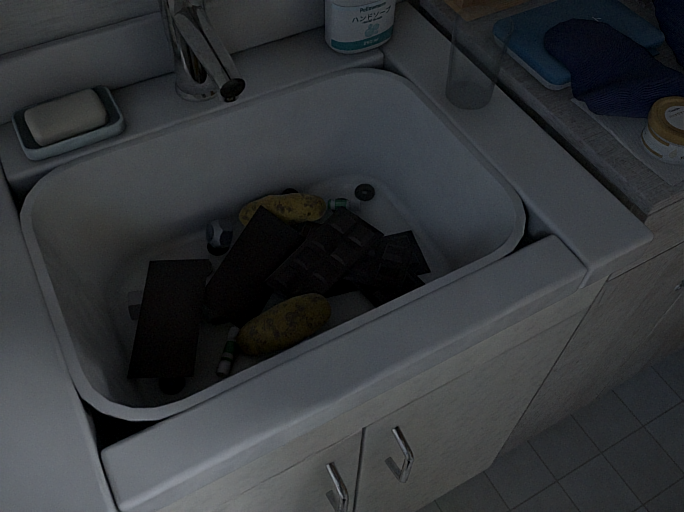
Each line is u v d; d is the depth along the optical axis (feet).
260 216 2.328
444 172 2.291
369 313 1.762
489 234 2.135
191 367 1.996
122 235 2.305
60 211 2.081
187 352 2.025
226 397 1.599
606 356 3.349
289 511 2.347
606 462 4.114
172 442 1.528
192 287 2.153
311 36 2.501
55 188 2.052
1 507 1.431
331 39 2.400
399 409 2.124
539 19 2.467
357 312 2.273
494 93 2.321
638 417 4.302
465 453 3.180
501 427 3.159
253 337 2.094
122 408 1.583
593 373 3.507
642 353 3.816
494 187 2.091
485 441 3.212
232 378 1.637
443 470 3.213
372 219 2.530
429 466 2.982
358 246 2.328
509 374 2.498
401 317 1.749
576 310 2.316
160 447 1.520
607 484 4.031
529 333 2.230
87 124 2.092
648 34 2.424
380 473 2.614
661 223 2.183
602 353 3.244
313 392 1.612
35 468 1.484
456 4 2.599
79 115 2.079
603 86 2.228
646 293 2.793
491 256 1.888
